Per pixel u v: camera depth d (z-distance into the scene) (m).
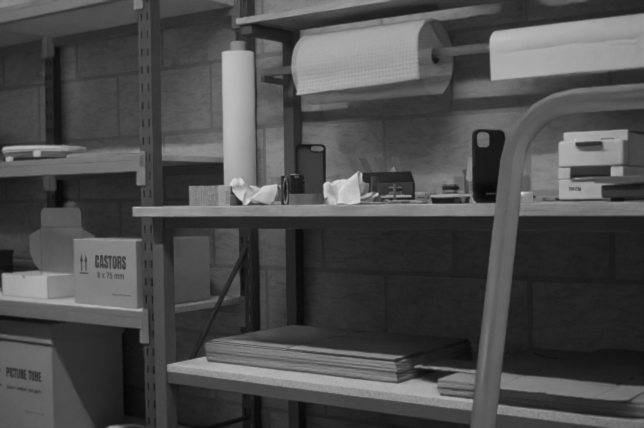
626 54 2.214
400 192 2.351
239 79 2.718
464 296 2.697
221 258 3.226
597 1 2.451
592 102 0.934
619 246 2.435
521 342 2.600
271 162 3.090
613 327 2.449
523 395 1.965
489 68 2.634
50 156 3.254
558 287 2.534
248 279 3.102
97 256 2.961
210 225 2.431
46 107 3.673
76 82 3.632
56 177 3.642
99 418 3.259
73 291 3.248
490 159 2.008
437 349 2.385
